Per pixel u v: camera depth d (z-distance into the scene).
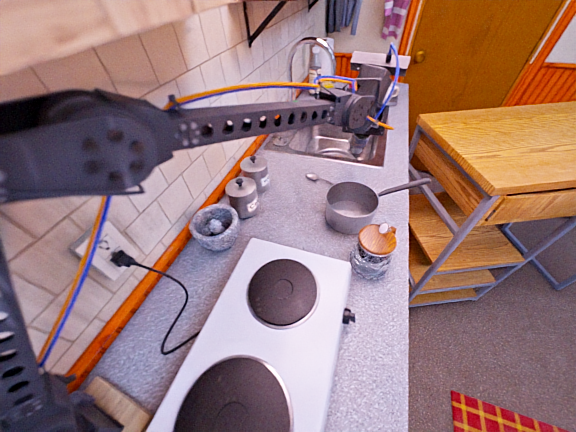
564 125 0.926
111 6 0.116
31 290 0.364
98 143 0.169
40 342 0.390
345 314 0.488
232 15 0.683
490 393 1.139
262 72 0.929
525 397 1.123
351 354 0.489
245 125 0.324
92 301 0.462
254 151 1.011
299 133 1.165
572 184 0.726
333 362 0.429
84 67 0.369
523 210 0.795
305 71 1.451
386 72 0.447
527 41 1.461
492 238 1.183
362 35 1.705
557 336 1.292
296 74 1.307
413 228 1.248
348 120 0.430
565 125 0.926
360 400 0.438
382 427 0.412
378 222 0.726
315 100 0.396
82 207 0.409
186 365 0.424
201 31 0.584
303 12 1.211
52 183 0.164
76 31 0.105
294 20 1.122
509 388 1.149
